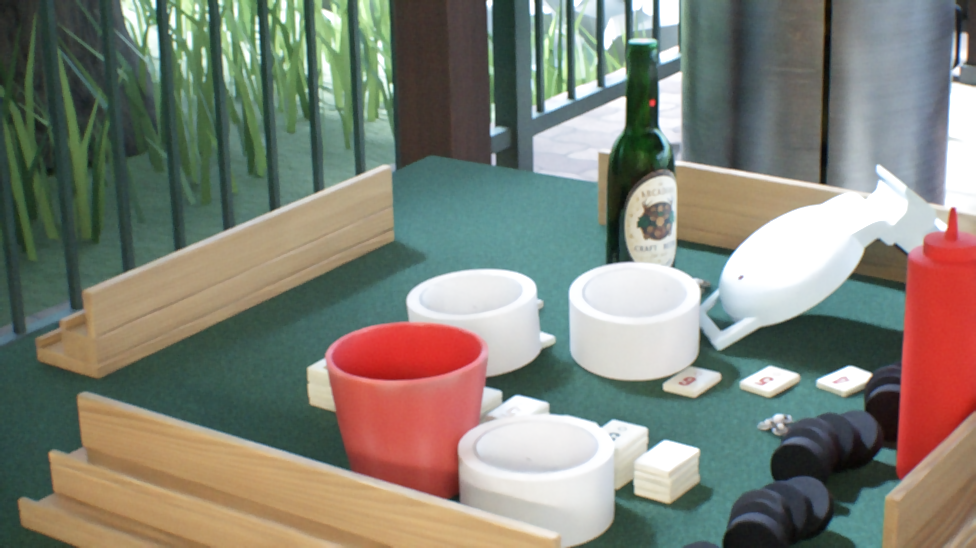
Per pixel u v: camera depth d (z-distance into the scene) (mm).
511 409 1339
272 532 1158
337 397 1254
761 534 1152
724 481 1291
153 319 1526
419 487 1260
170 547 1198
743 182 1700
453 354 1312
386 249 1755
